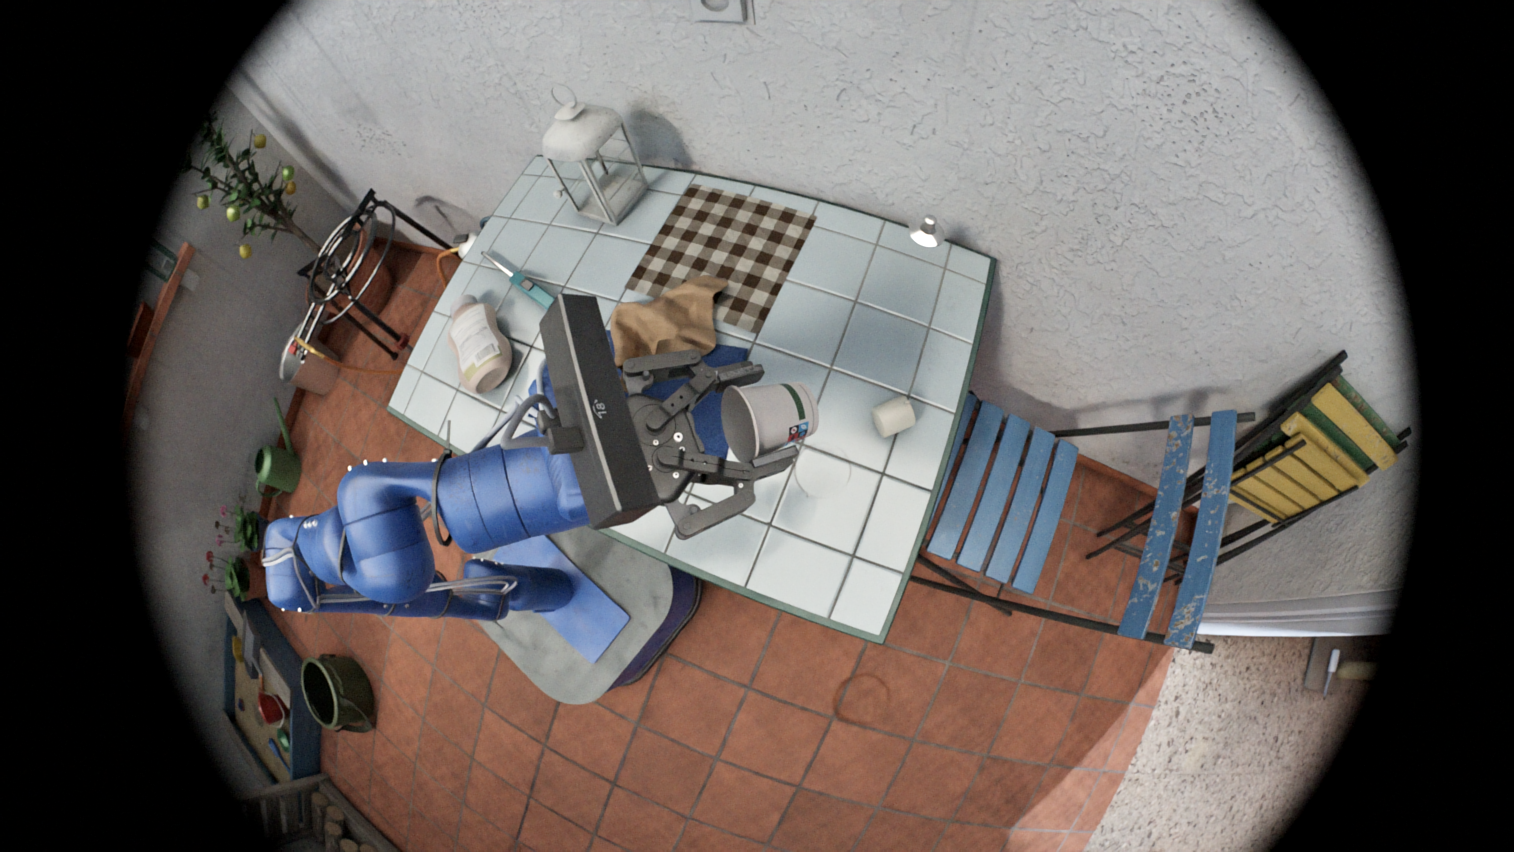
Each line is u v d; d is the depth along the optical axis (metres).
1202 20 0.201
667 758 1.213
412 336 1.639
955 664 1.237
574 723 1.249
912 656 1.254
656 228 0.770
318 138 0.931
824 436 0.664
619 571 1.069
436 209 1.303
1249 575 0.865
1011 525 0.887
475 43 0.566
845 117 0.603
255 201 0.842
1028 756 1.131
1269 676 1.036
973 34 0.389
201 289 0.864
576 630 1.029
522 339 0.736
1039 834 1.037
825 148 0.680
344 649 1.320
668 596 1.050
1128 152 0.425
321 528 0.288
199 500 1.033
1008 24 0.353
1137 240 0.546
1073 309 0.771
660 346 0.638
